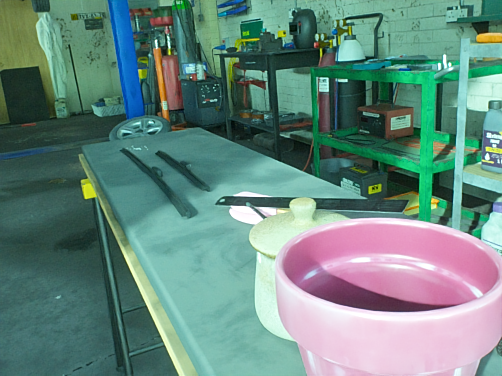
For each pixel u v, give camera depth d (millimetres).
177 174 1017
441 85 2769
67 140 5813
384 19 3233
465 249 325
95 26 7934
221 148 1227
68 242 2658
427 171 1774
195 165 1079
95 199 1207
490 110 1546
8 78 7634
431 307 350
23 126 7297
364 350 248
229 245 643
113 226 833
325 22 3874
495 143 1541
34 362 1640
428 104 1697
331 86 2964
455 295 331
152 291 600
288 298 278
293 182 893
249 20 5143
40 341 1758
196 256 618
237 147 1223
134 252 697
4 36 7536
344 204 606
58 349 1701
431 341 240
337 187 843
